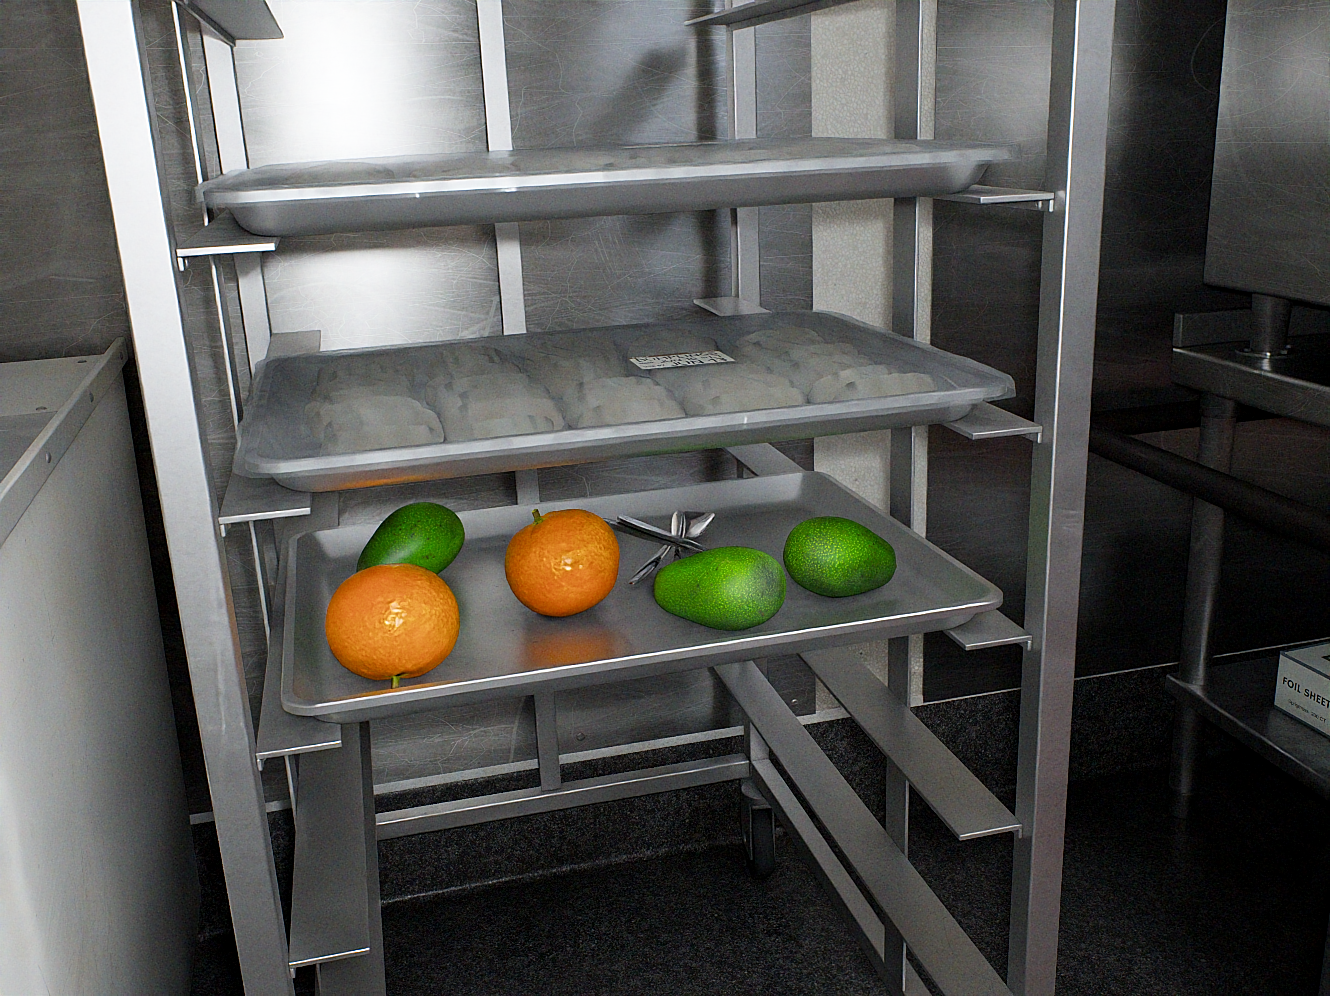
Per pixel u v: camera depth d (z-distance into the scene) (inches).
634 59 52.03
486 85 48.04
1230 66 53.53
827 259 56.75
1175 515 65.33
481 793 59.65
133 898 38.32
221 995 54.20
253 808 27.26
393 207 25.77
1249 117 52.77
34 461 30.95
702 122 53.47
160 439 24.60
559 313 54.26
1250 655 69.09
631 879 61.11
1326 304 49.80
